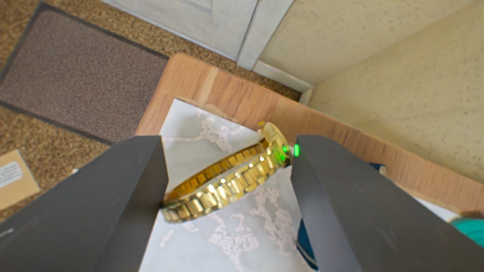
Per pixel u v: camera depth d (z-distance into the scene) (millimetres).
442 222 63
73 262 50
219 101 152
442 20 428
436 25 437
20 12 851
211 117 148
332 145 94
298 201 99
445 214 173
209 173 142
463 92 336
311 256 129
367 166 83
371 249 55
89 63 872
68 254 52
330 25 559
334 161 85
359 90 603
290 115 160
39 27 851
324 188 72
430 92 390
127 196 67
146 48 911
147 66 908
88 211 62
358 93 602
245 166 78
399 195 71
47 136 841
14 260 50
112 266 56
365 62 629
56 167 839
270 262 148
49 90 843
